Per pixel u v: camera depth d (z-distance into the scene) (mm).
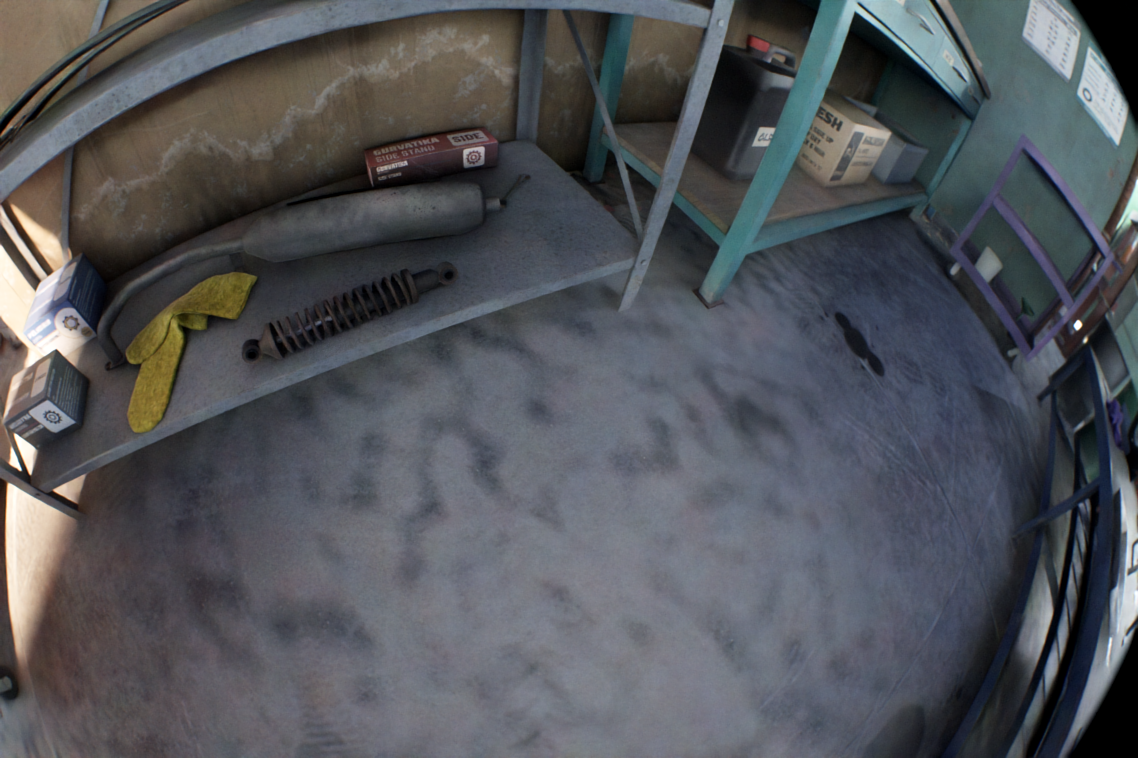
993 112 649
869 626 459
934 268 1083
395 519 568
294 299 597
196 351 538
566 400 685
